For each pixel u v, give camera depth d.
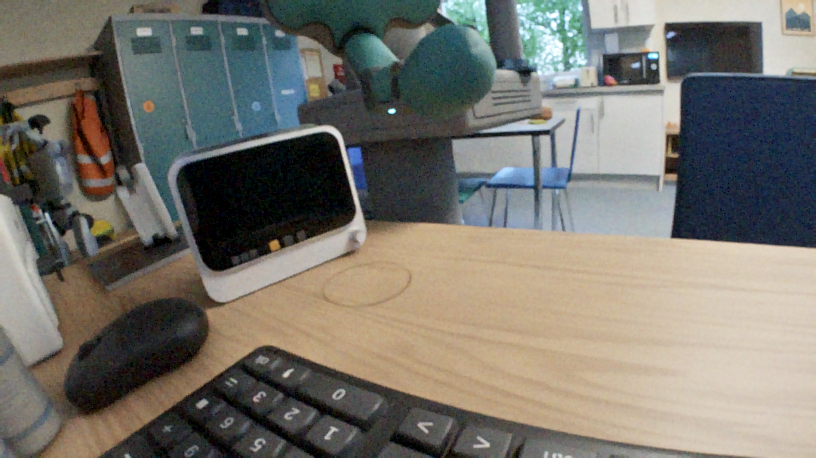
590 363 0.153
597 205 2.425
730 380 0.116
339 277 0.292
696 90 0.461
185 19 1.913
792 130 0.367
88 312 0.282
